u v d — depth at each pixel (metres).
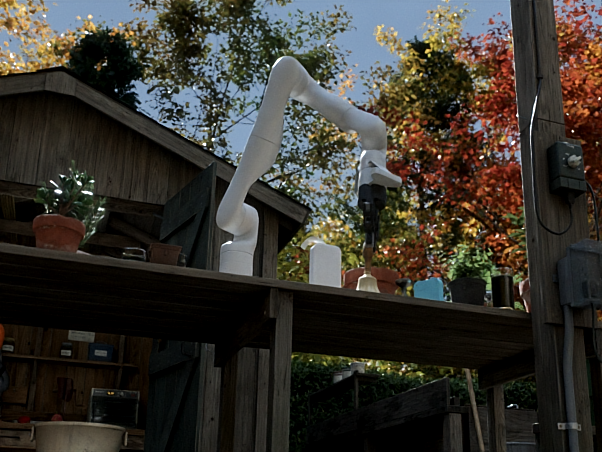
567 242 1.844
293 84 2.033
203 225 3.516
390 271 2.016
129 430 5.001
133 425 5.195
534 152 1.888
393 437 4.488
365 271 1.821
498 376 2.363
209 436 3.828
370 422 4.582
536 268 1.875
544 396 1.785
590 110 17.654
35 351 5.450
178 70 21.811
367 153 1.920
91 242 5.260
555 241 1.831
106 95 3.990
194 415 3.221
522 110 2.019
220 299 1.763
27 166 3.867
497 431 2.381
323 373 6.720
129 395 5.227
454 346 2.178
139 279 1.619
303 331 2.034
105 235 5.310
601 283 1.768
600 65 26.980
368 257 1.828
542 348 1.814
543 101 1.969
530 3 2.052
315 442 5.493
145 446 3.635
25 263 1.529
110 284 1.656
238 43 23.089
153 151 4.140
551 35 2.048
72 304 1.812
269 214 4.275
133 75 16.857
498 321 1.909
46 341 5.556
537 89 1.973
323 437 5.341
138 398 5.244
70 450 1.664
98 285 1.669
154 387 3.674
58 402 5.471
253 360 4.023
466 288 1.915
